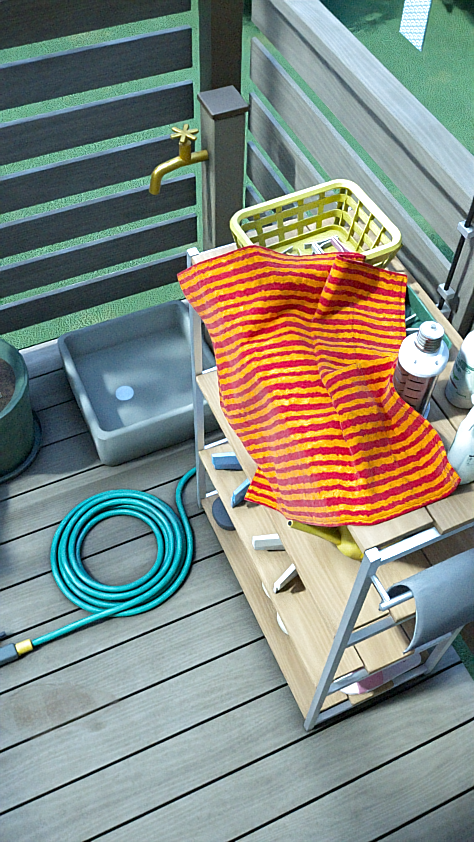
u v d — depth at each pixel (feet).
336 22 4.518
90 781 5.369
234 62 5.780
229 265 4.000
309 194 4.162
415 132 3.916
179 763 5.452
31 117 5.724
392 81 4.177
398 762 5.491
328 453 3.479
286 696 5.738
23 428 6.499
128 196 6.610
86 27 5.342
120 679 5.779
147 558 6.346
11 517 6.529
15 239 6.455
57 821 5.218
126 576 6.251
